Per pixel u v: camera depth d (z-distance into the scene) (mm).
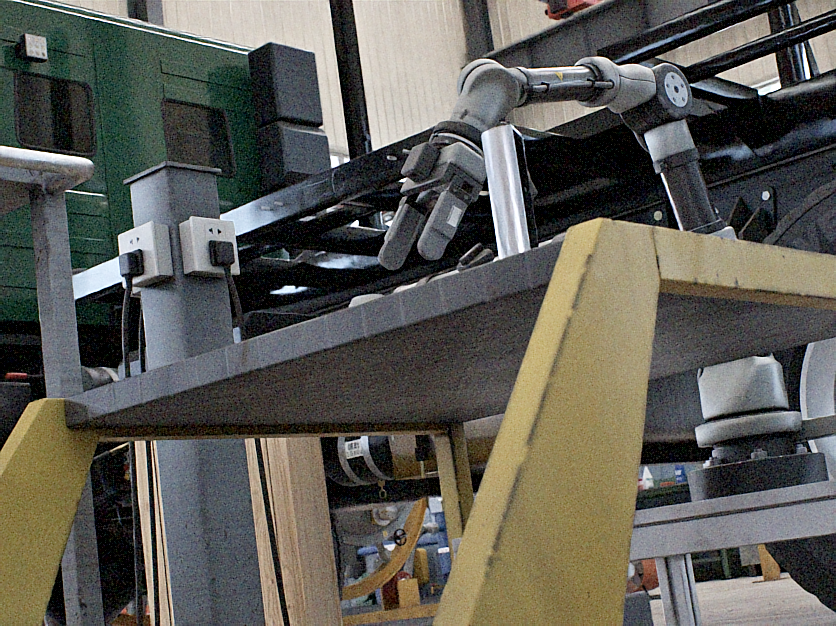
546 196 4703
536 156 4189
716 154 4287
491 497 869
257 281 5292
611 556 916
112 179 6782
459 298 1103
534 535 865
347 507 5535
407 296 1139
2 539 1364
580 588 886
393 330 1149
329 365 1275
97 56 6880
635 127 1879
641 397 980
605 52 3690
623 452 950
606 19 25651
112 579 6521
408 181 1646
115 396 1388
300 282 5425
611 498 929
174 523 2198
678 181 1859
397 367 1339
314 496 4180
